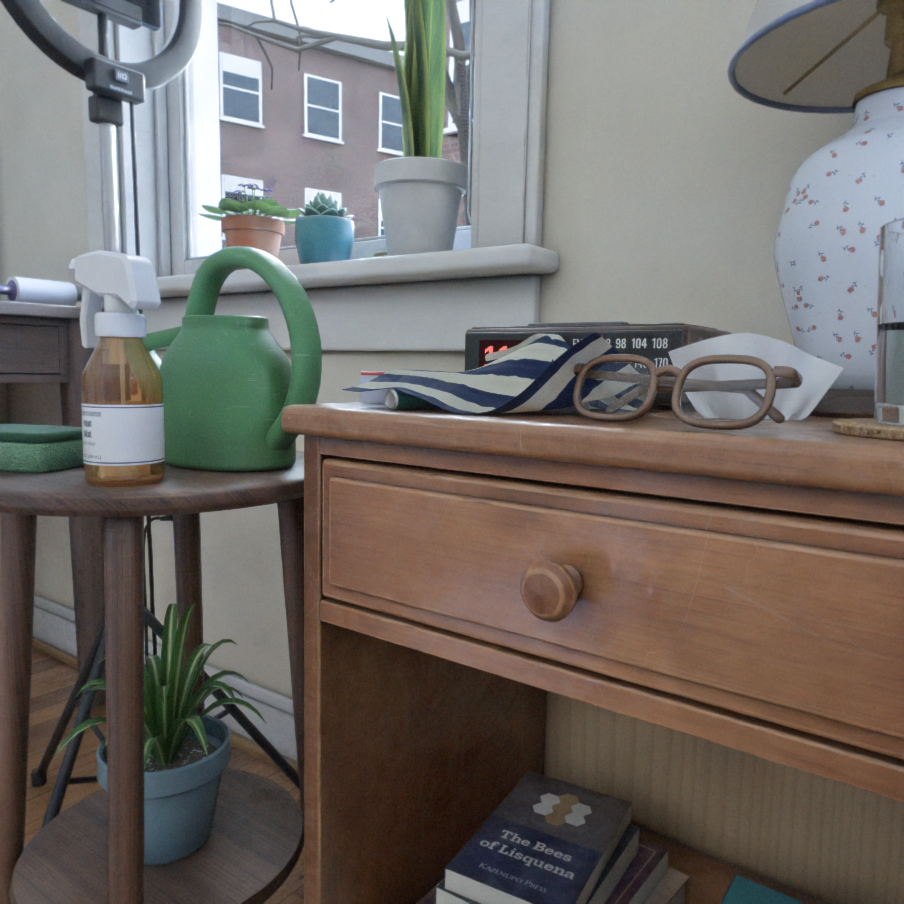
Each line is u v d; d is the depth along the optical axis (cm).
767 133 72.5
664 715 41.2
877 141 49.4
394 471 51.4
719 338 47.3
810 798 72.1
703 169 76.3
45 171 154.4
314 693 58.3
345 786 61.3
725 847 77.5
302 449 115.4
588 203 84.0
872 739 35.1
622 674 42.4
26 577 65.3
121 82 87.6
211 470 62.1
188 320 63.9
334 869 61.1
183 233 142.9
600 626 42.5
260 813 74.8
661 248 79.5
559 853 63.3
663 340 57.3
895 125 49.9
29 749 125.6
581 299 85.5
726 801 77.0
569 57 84.0
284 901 91.3
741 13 73.1
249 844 70.0
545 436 42.6
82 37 137.7
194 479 57.9
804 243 52.5
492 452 45.1
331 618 56.4
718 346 47.3
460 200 96.3
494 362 54.6
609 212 82.7
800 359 49.1
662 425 42.6
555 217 86.6
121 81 87.4
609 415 43.9
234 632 129.4
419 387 52.7
